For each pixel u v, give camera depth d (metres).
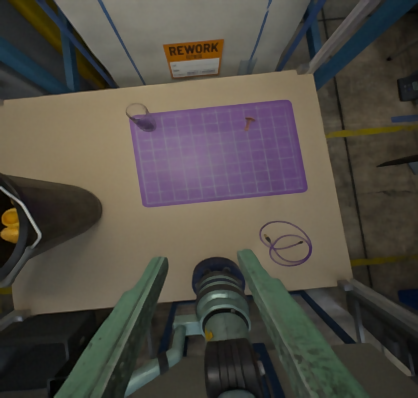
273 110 0.524
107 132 0.530
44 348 1.187
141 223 0.519
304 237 0.512
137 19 0.478
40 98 0.536
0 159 0.531
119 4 0.441
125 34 0.519
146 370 0.263
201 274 0.466
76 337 1.042
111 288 0.514
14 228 0.392
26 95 0.708
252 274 0.082
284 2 0.472
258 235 0.514
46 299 0.515
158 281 0.089
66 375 0.806
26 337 0.999
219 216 0.517
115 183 0.524
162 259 0.106
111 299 0.512
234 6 0.468
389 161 1.183
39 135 0.532
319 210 0.514
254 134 0.522
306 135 0.522
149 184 0.520
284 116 0.523
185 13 0.472
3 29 0.594
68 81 0.756
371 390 0.537
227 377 0.193
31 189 0.308
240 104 0.525
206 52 0.604
